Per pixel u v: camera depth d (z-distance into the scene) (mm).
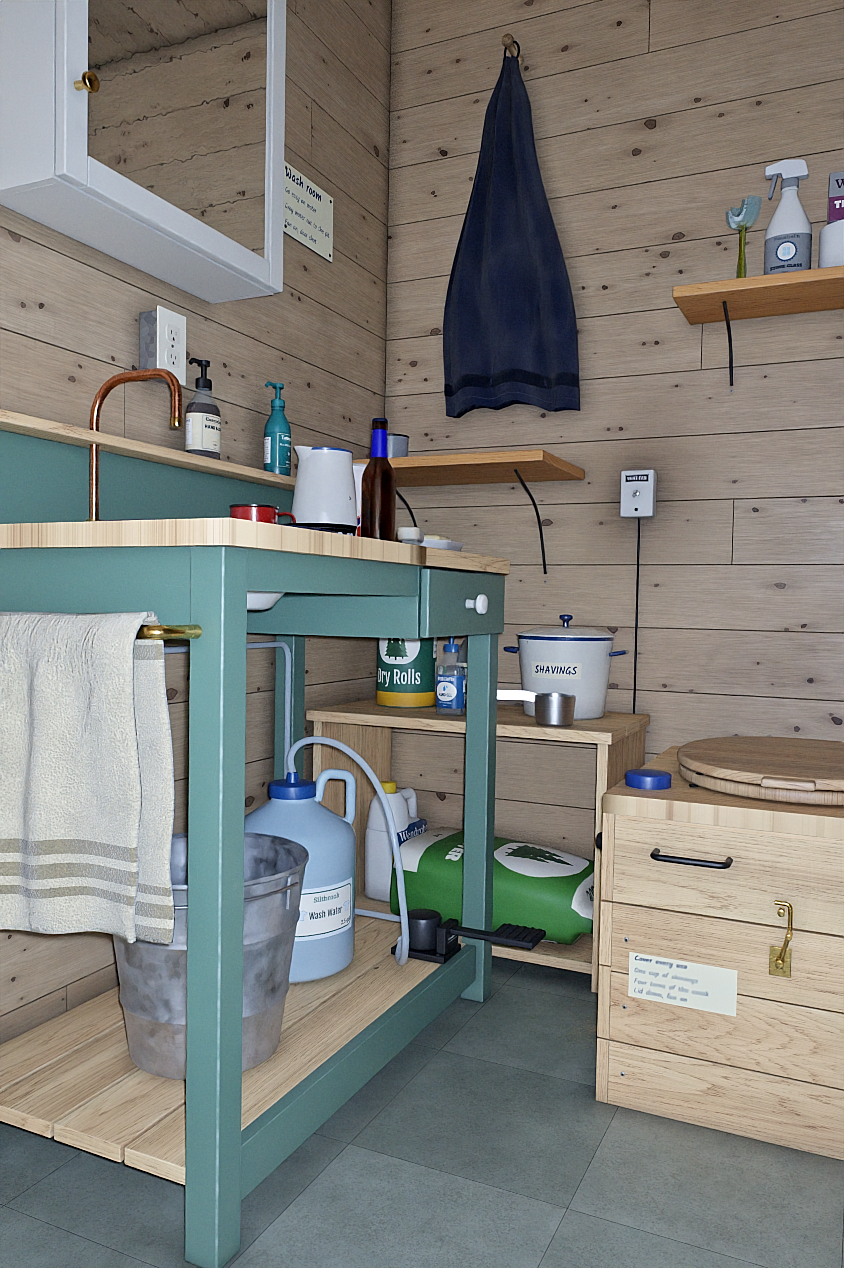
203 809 1025
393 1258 1065
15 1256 1057
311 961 1560
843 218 1764
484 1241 1096
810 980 1280
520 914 1898
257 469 1741
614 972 1396
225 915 1028
